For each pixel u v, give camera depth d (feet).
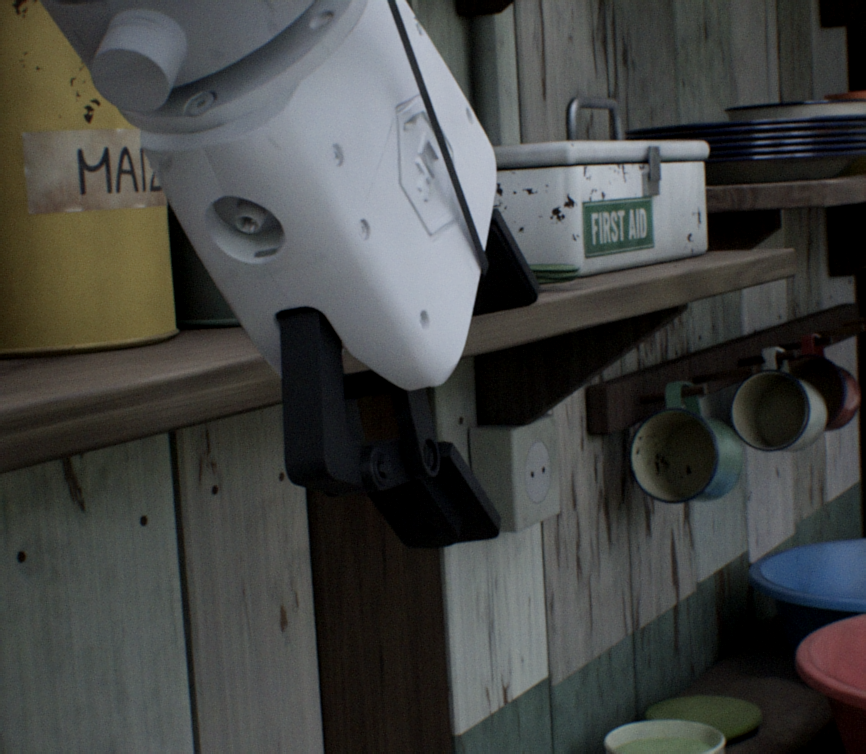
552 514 4.515
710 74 6.009
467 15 4.296
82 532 3.044
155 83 1.244
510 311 2.800
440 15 4.234
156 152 1.350
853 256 7.293
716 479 5.011
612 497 5.222
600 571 5.141
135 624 3.177
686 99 5.793
